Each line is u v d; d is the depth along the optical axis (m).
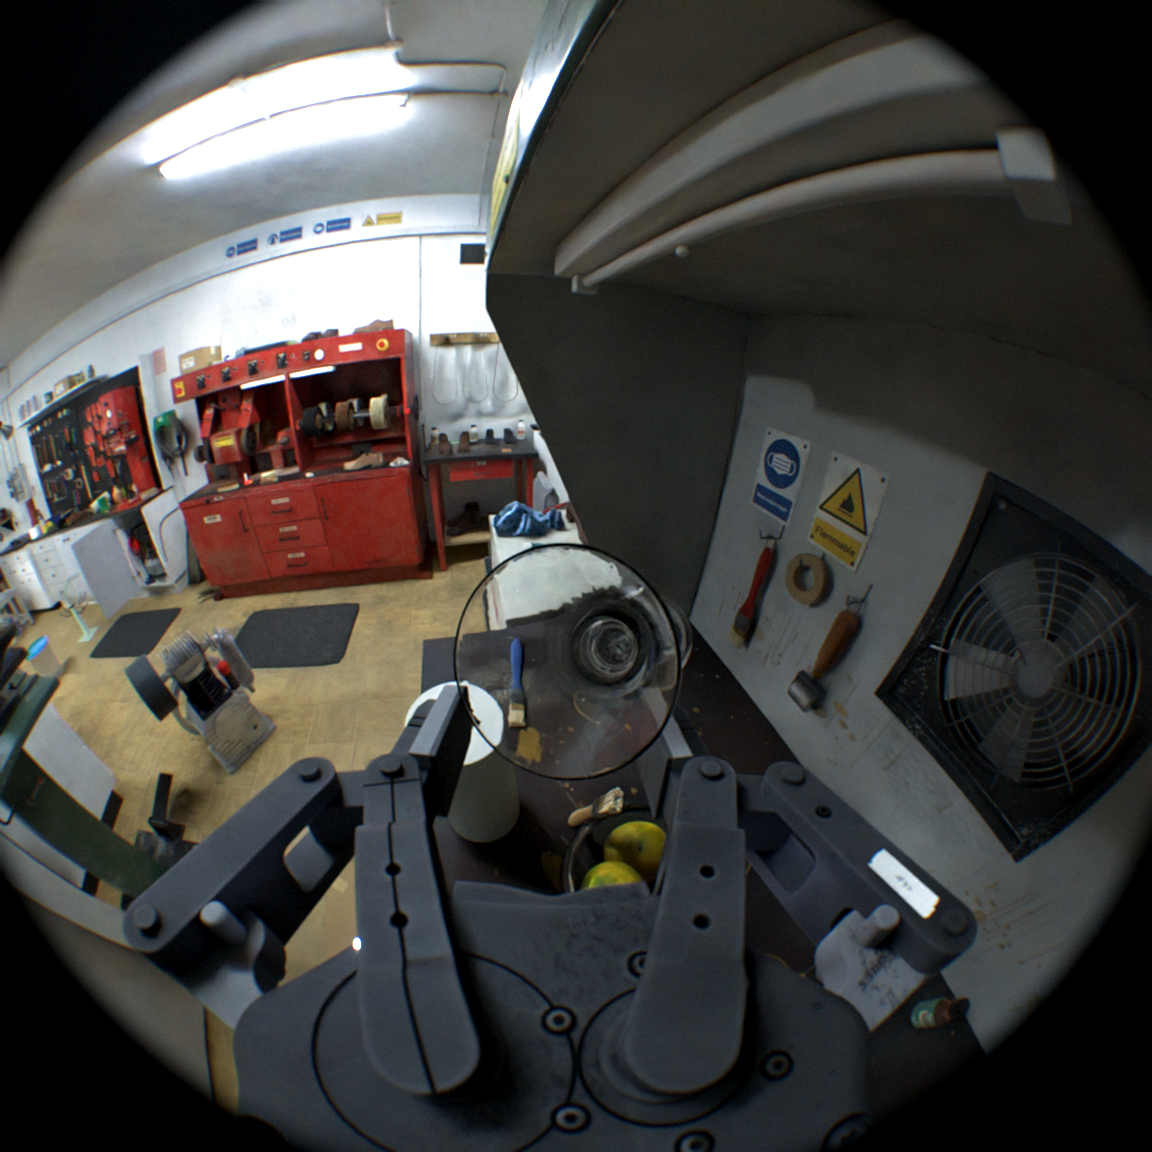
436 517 2.414
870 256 0.158
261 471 2.091
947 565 0.278
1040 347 0.116
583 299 0.447
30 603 1.183
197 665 0.971
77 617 1.287
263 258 1.464
